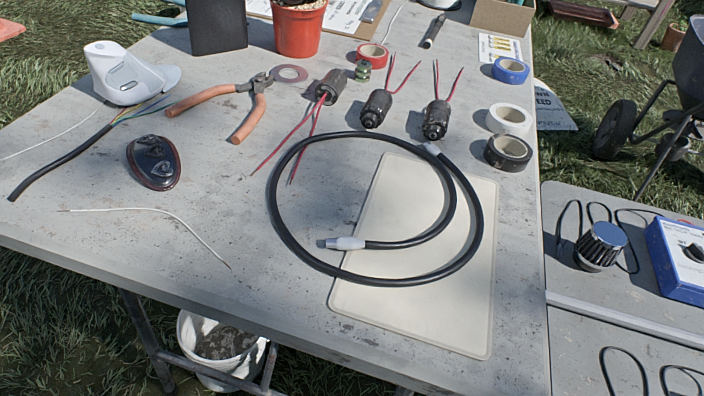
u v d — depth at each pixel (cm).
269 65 64.6
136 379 100.7
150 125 51.5
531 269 41.6
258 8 77.9
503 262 41.9
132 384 99.8
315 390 103.0
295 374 105.2
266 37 71.1
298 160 48.9
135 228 40.3
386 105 55.2
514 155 54.6
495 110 58.3
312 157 50.3
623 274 66.8
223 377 82.8
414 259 40.7
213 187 45.2
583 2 327.6
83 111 52.1
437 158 52.5
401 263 40.2
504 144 54.7
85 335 106.1
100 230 39.8
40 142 47.4
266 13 76.7
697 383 55.1
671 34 268.4
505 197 48.7
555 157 177.0
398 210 45.1
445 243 42.5
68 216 40.5
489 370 33.9
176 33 68.9
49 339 104.0
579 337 58.1
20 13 224.1
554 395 52.1
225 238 40.5
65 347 104.3
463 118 59.5
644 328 58.3
